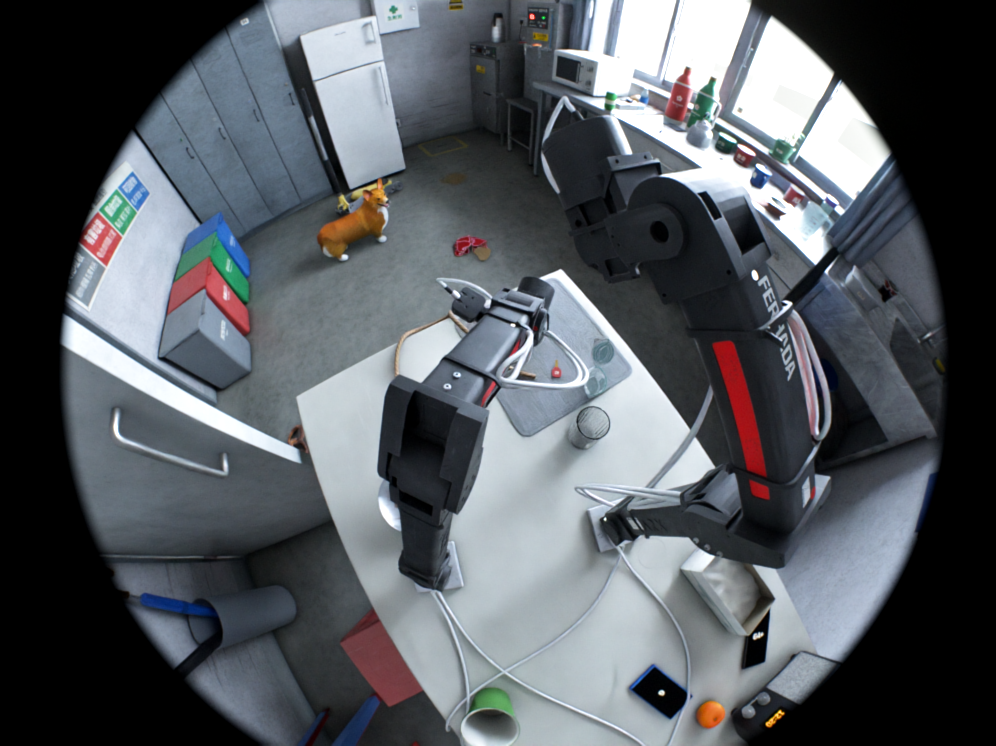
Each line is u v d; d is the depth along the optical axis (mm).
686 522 240
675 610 476
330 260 1928
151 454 260
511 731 320
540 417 670
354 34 1214
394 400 245
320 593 1043
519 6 1675
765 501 160
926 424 529
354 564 523
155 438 300
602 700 393
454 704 394
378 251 1947
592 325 777
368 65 1468
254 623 716
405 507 289
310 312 1723
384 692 573
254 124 1417
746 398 152
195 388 1270
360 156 2087
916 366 706
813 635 446
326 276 1858
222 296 1391
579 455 635
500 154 2589
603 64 1270
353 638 649
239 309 1597
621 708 379
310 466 669
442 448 283
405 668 619
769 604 405
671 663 419
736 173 1100
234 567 963
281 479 640
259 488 617
